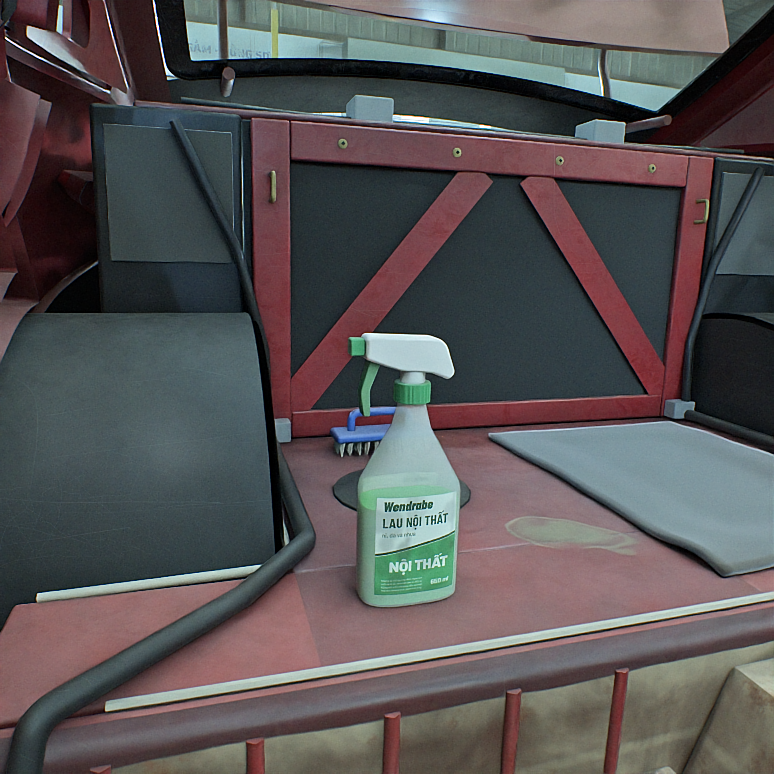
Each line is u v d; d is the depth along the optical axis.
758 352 1.139
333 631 0.535
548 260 1.176
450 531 0.576
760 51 1.303
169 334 0.813
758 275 1.313
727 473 0.942
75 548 0.615
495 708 0.488
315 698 0.454
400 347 0.543
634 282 1.239
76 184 1.265
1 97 0.685
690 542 0.683
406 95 1.445
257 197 0.991
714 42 1.292
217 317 0.896
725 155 1.245
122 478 0.650
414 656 0.497
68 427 0.665
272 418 0.762
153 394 0.714
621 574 0.645
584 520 0.778
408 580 0.570
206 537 0.650
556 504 0.827
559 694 0.504
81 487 0.637
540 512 0.800
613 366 1.263
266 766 0.440
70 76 0.992
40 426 0.659
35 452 0.643
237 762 0.432
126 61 1.093
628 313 1.236
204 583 0.639
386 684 0.470
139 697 0.441
